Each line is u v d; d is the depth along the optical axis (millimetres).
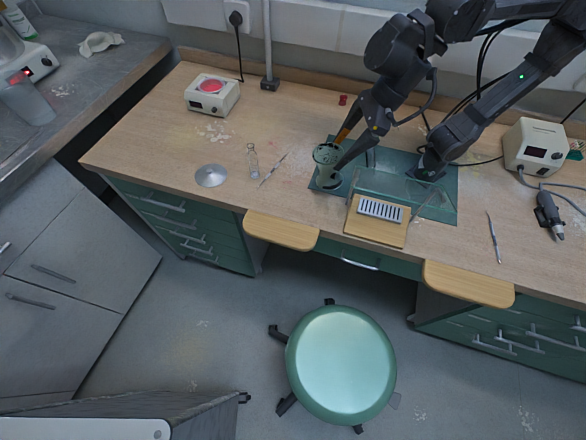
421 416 1130
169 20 902
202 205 804
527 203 707
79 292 956
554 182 746
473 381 1199
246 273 1316
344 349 813
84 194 863
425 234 655
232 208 715
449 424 1117
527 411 1143
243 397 1105
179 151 793
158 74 1171
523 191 728
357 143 507
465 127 594
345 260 731
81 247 910
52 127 725
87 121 782
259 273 1452
